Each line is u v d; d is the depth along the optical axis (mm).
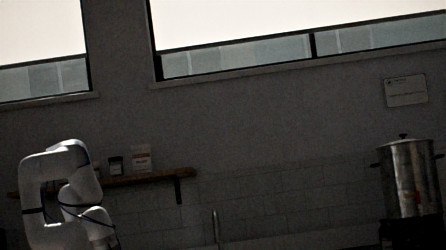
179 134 5048
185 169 4756
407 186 4512
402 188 4520
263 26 5163
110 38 5118
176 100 5067
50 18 5223
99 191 3028
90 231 3037
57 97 5076
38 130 5085
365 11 5146
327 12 5155
